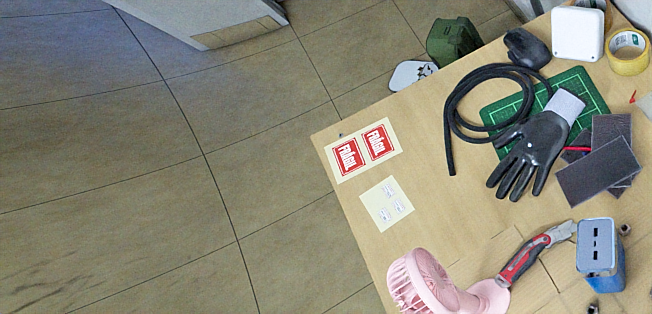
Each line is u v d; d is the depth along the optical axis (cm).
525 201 83.3
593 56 94.3
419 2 230.8
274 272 169.4
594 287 69.8
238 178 188.6
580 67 97.0
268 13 220.6
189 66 216.3
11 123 203.4
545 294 74.9
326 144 91.9
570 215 81.5
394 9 229.4
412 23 224.3
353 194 86.2
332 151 90.9
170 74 214.3
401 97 96.3
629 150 82.9
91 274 174.5
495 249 79.1
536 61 95.4
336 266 168.7
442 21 177.4
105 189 189.2
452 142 90.3
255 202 183.1
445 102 92.5
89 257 177.3
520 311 73.9
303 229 176.4
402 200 85.0
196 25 213.2
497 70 97.0
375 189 86.4
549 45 100.8
